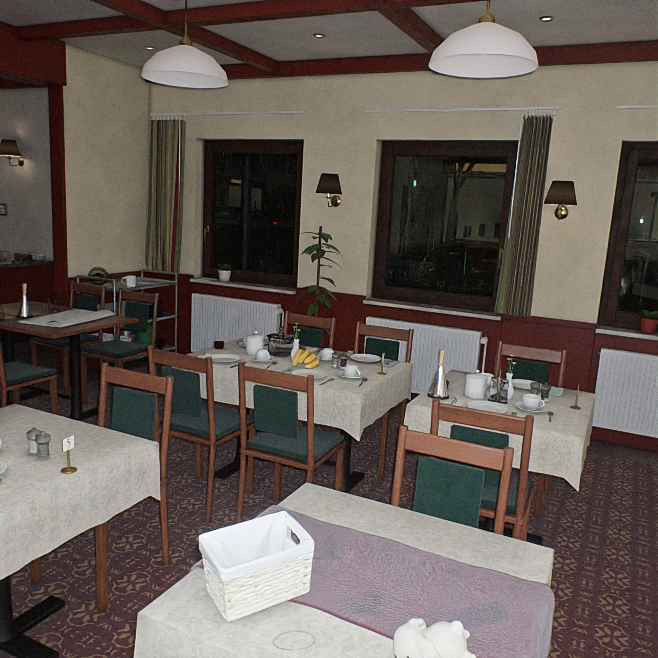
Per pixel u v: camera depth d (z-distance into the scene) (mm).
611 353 4641
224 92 5905
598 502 3806
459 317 5227
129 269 6361
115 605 2608
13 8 4353
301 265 5817
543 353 3825
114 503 2235
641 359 4558
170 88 6170
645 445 4728
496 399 3160
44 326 4345
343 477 3710
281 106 5663
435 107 5056
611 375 4661
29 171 7208
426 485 2262
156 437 3428
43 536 1962
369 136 5338
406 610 1478
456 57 2854
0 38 4725
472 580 1613
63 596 2647
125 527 3223
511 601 1534
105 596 2556
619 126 4498
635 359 4572
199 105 6050
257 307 5965
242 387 3083
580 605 2781
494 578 1627
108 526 3223
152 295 5126
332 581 1576
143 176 6363
